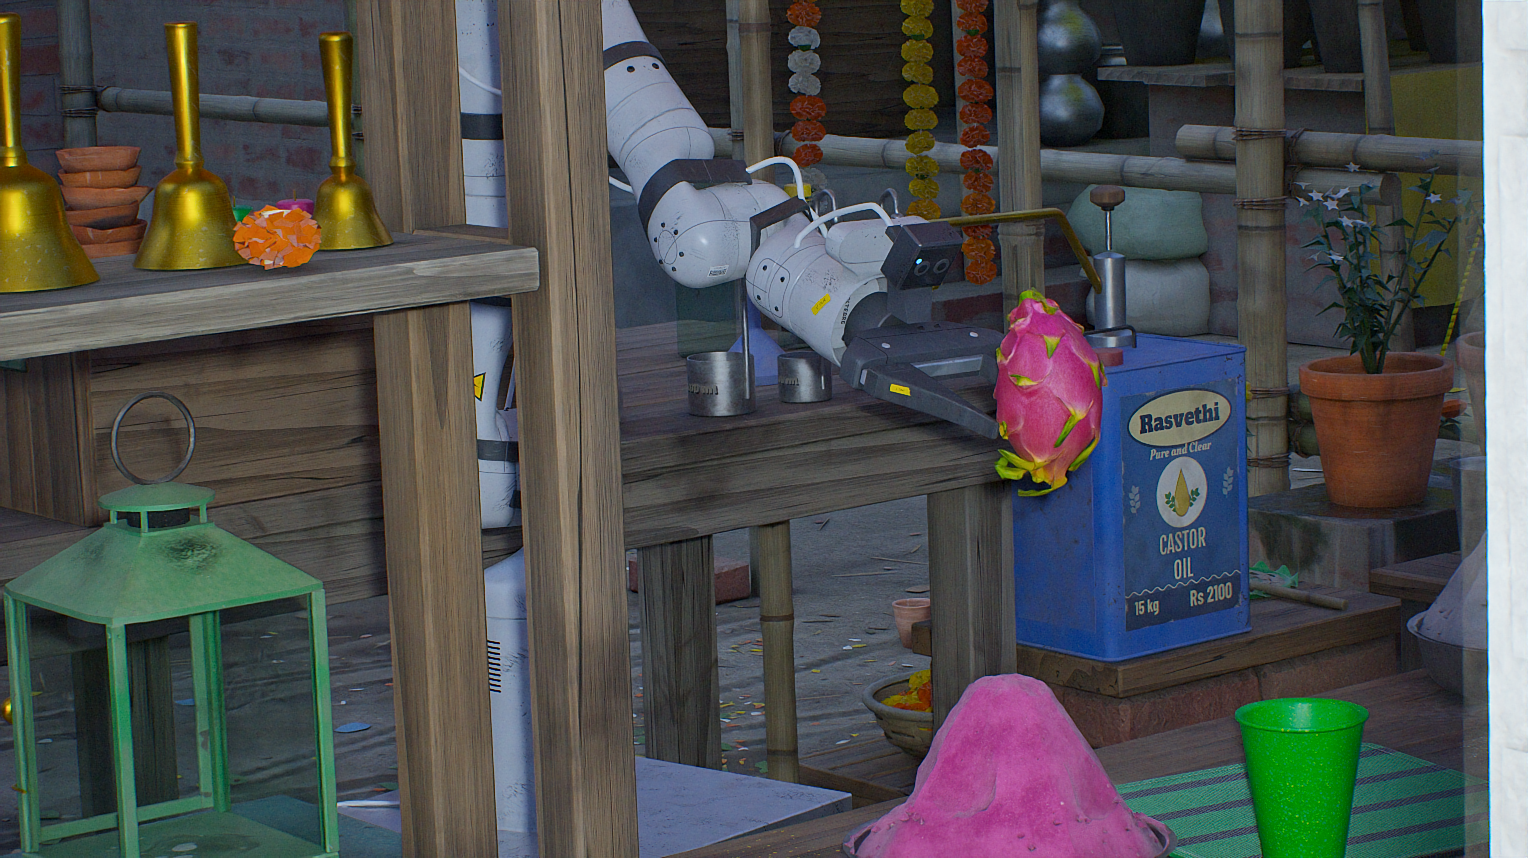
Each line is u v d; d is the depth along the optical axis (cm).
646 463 395.5
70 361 355.1
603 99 195.3
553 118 193.5
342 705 644.5
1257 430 613.7
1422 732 285.9
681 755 477.9
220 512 364.3
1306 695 461.6
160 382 360.2
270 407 368.0
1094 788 237.0
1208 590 450.7
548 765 200.3
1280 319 611.5
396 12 202.6
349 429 373.9
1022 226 515.0
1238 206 609.4
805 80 490.1
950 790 236.3
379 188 205.7
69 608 207.2
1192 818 262.9
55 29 909.9
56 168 913.9
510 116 195.5
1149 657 444.9
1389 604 468.7
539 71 193.0
